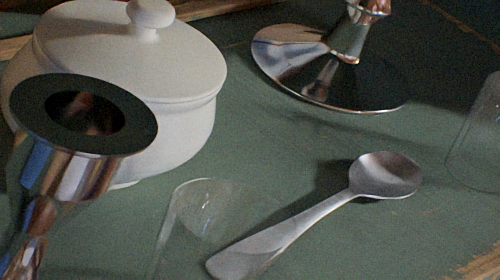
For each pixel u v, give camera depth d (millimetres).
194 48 558
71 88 392
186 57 548
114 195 574
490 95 759
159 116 536
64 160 377
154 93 528
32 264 418
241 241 571
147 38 544
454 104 737
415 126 704
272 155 638
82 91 392
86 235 546
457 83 759
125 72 529
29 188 386
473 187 672
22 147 382
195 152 565
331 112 688
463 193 664
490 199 668
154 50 542
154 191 585
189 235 568
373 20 689
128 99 397
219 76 554
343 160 654
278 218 598
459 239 630
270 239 577
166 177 597
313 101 687
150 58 538
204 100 544
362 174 641
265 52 708
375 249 602
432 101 732
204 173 608
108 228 554
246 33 729
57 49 531
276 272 566
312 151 652
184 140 551
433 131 706
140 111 393
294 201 613
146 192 583
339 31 700
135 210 570
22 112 374
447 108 731
